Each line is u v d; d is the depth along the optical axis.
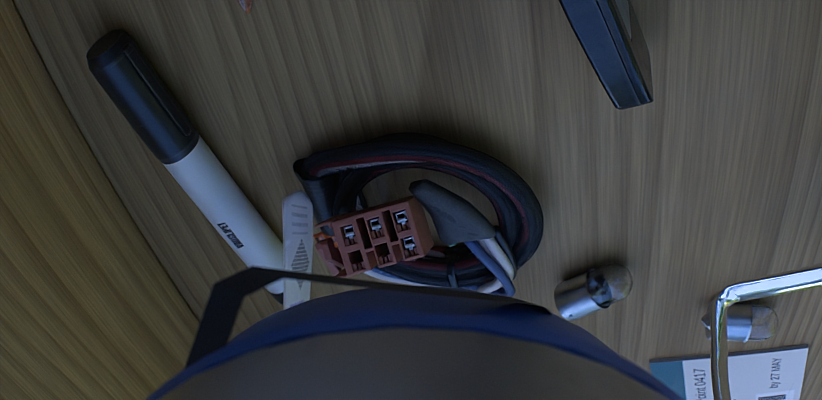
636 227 0.276
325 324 0.070
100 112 0.282
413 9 0.224
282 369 0.062
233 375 0.063
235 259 0.336
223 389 0.061
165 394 0.069
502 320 0.071
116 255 0.315
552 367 0.062
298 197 0.272
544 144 0.254
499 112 0.248
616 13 0.181
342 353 0.063
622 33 0.184
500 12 0.220
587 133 0.247
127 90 0.245
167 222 0.326
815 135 0.228
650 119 0.238
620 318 0.318
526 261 0.279
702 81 0.223
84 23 0.249
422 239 0.253
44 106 0.267
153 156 0.295
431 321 0.069
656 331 0.321
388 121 0.259
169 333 0.354
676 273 0.291
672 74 0.224
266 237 0.303
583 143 0.251
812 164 0.237
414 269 0.294
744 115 0.229
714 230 0.269
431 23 0.227
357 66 0.244
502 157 0.262
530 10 0.217
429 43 0.233
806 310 0.295
